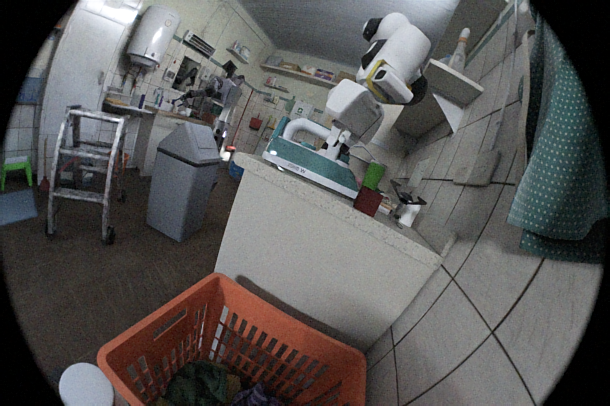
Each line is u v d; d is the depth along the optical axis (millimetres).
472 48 525
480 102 409
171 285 945
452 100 534
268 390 476
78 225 822
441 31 1179
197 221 1472
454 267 310
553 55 52
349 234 417
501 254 202
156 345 274
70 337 351
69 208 858
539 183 130
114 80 1205
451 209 422
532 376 64
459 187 420
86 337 410
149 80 1583
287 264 474
